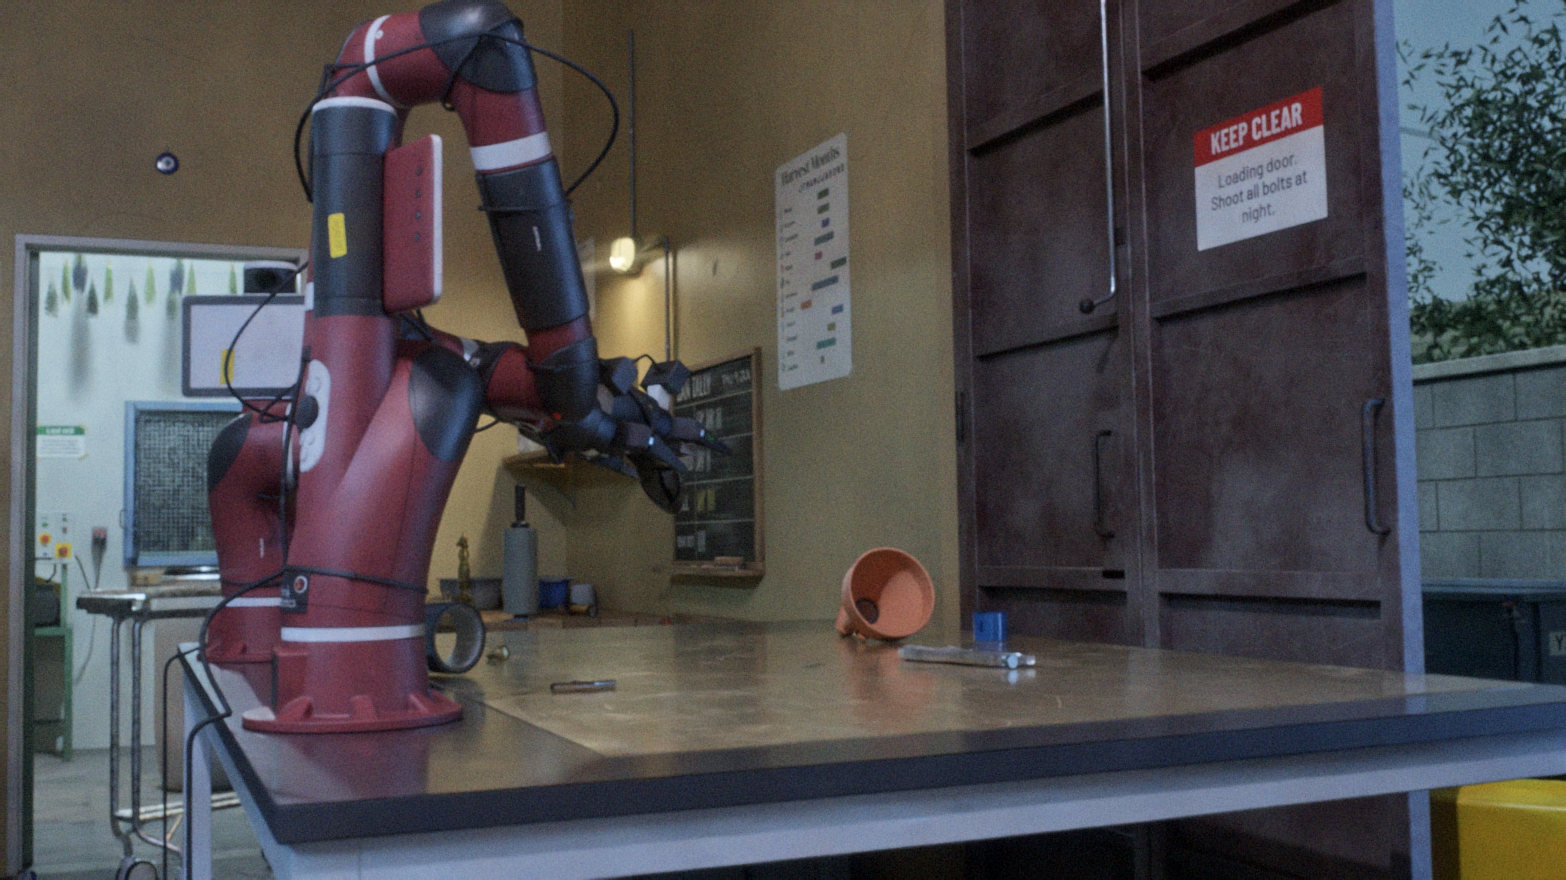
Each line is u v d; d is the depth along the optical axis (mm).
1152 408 2670
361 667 1461
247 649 2322
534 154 1712
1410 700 1526
